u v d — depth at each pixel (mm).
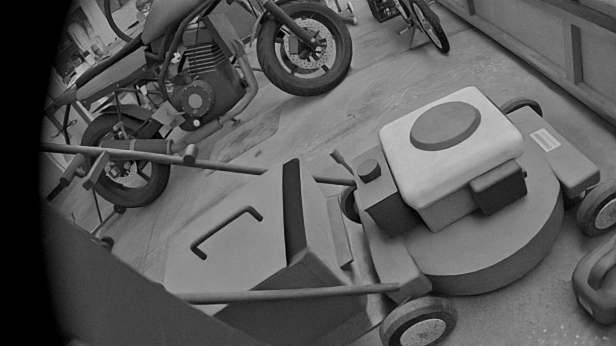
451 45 1875
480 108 778
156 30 717
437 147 678
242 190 568
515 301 872
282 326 515
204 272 421
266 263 454
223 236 481
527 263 839
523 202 833
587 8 1054
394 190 641
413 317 645
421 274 708
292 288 490
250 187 574
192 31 870
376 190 640
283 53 1360
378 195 631
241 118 1496
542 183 875
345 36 1604
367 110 1452
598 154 1241
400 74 1669
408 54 1832
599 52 1213
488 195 717
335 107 1488
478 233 771
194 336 66
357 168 649
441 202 718
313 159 1227
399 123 747
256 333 468
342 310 626
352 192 879
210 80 1039
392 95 1529
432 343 752
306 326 568
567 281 915
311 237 526
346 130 1353
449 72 1652
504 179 721
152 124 864
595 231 952
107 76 586
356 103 1500
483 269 742
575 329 827
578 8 1083
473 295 877
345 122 1395
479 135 713
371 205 614
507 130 724
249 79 1216
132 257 780
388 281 671
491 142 703
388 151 691
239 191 565
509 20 1664
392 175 689
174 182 1126
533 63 1603
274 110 1510
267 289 445
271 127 1398
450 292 800
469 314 840
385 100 1502
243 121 1471
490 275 772
